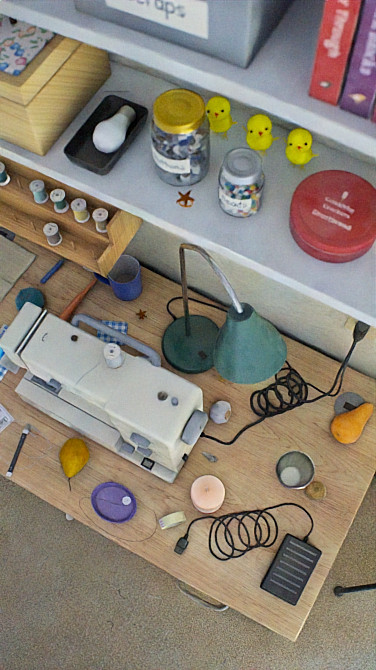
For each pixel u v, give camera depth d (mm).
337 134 560
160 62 594
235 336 1029
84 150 911
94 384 1162
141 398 1150
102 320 1520
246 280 1410
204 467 1387
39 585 1993
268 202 875
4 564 2018
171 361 1461
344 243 797
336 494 1359
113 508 1349
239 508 1351
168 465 1310
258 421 1417
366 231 804
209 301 1540
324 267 834
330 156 905
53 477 1381
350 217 812
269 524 1337
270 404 1428
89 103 950
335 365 1473
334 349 1481
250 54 565
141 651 1914
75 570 2011
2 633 1935
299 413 1431
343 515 1342
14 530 2061
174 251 1467
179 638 1928
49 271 1565
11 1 620
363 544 2031
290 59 580
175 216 867
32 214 1404
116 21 597
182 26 564
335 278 828
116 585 1992
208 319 1500
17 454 1395
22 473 1385
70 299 1547
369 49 484
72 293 1553
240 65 573
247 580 1294
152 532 1334
